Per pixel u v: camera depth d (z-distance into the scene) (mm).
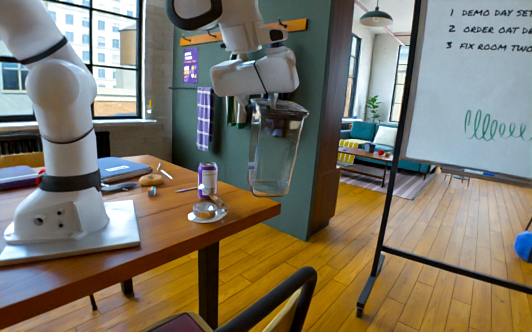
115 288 1447
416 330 1302
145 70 2821
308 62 1935
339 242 2188
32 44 492
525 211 3182
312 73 1927
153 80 2916
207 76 2656
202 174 880
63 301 446
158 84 2972
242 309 1395
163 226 700
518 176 1114
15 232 536
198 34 2667
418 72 1277
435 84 1246
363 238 2280
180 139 3095
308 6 1871
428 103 1276
